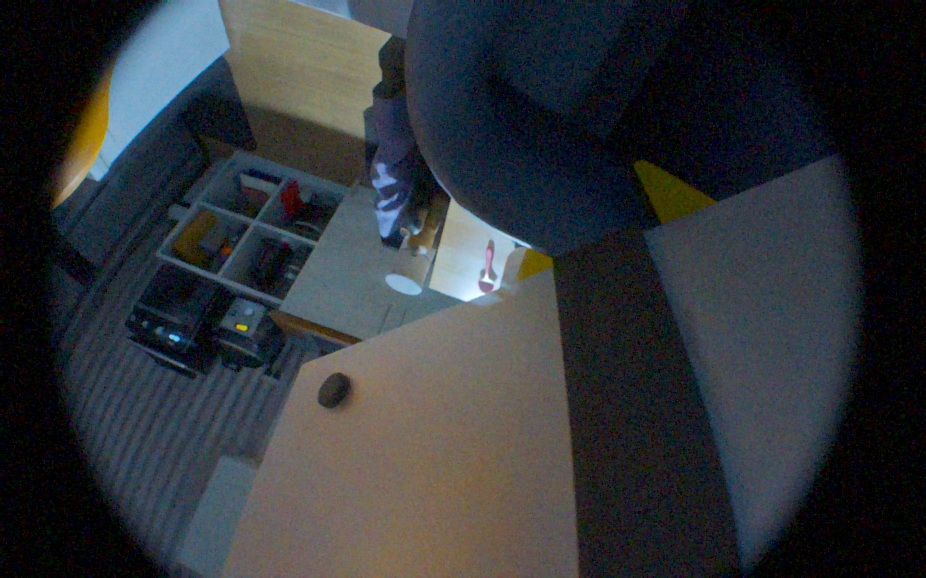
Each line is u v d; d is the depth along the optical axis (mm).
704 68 136
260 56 1430
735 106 118
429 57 56
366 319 1635
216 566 1251
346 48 1309
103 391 1694
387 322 1646
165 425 1705
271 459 58
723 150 120
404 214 501
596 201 85
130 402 1720
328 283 1677
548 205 77
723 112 123
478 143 70
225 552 1284
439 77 59
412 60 55
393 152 520
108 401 1692
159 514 1520
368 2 355
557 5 156
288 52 1383
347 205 1880
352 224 1836
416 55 55
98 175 1019
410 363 52
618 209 89
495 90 142
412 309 1694
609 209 86
